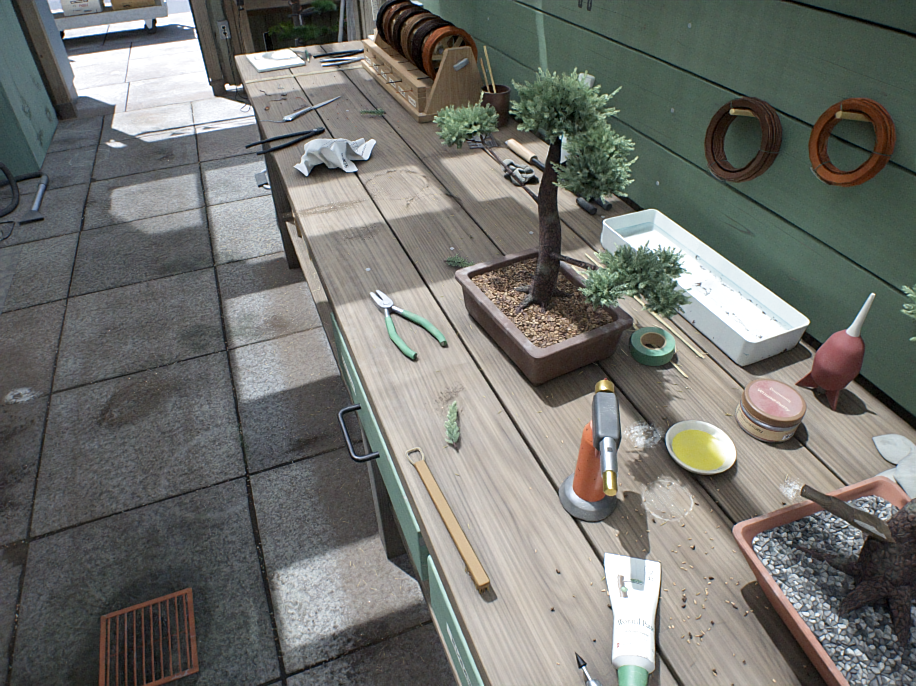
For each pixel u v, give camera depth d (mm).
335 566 1516
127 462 1775
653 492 658
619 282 585
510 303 824
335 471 1748
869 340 765
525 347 741
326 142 1342
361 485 1709
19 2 3612
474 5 1602
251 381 2042
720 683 504
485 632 543
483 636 540
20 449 1813
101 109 4251
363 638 1373
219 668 1322
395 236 1099
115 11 5735
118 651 1347
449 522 613
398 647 1359
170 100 4357
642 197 1143
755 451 700
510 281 863
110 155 3583
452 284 969
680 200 1044
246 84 1806
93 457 1789
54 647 1351
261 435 1856
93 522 1614
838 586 492
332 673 1313
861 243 742
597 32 1138
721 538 612
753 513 635
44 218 2976
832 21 698
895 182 680
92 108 4276
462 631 573
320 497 1678
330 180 1271
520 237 1080
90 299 2422
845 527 538
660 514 636
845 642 458
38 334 2251
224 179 3278
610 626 545
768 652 522
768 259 893
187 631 1382
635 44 1045
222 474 1741
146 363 2117
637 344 819
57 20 5589
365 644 1363
